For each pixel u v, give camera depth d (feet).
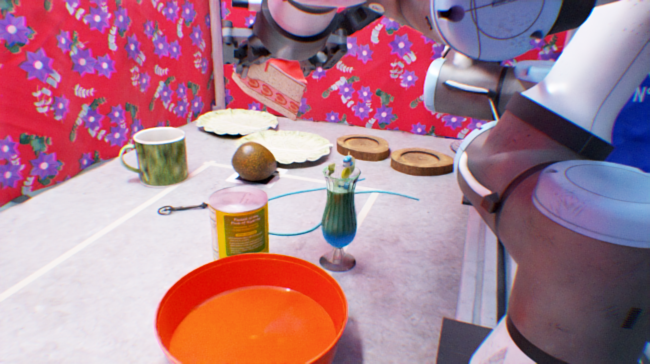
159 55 3.545
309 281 1.860
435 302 1.882
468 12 0.750
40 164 2.696
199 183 2.867
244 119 4.041
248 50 1.710
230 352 1.592
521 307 1.065
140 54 3.323
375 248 2.242
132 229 2.340
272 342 1.641
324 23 1.363
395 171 3.131
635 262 0.869
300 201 2.680
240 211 1.843
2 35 2.382
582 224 0.892
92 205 2.563
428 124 3.816
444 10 0.762
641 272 0.877
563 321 0.971
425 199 2.750
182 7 3.674
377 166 3.204
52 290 1.881
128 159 3.193
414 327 1.744
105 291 1.885
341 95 4.014
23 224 2.353
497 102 2.339
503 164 1.248
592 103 1.197
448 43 0.831
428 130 3.836
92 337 1.648
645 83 4.876
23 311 1.761
